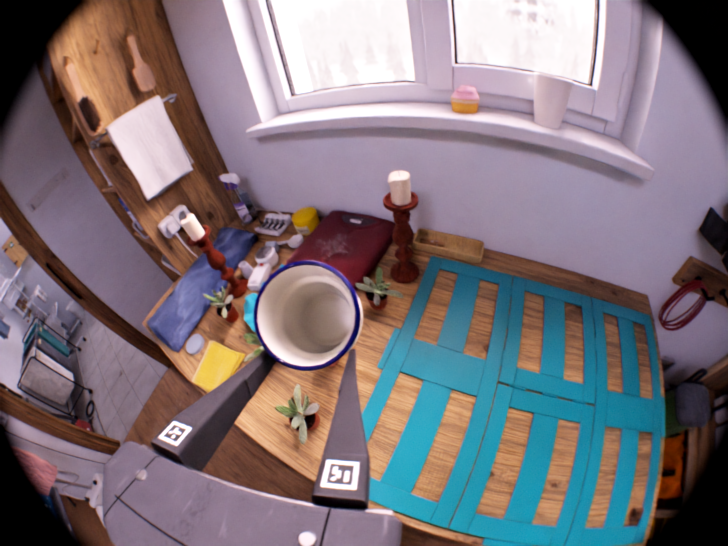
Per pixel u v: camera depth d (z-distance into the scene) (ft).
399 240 1.745
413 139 1.722
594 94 0.920
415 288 1.991
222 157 2.834
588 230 1.487
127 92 1.368
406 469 1.132
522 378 1.342
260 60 1.786
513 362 1.428
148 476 0.175
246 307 2.082
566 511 0.699
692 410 0.944
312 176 2.479
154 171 1.884
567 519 0.661
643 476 0.589
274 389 1.587
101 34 0.731
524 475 0.946
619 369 1.152
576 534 0.564
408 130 1.680
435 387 1.436
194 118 2.245
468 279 1.944
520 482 0.926
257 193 3.123
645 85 0.588
